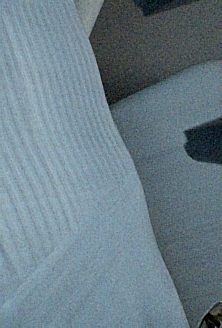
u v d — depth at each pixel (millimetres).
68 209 479
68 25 591
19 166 435
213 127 75
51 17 559
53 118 510
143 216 629
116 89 805
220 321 521
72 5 620
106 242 527
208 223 706
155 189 709
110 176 576
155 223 716
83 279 475
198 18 790
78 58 588
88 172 535
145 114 697
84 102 579
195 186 701
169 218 712
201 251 713
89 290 481
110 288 518
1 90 443
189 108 688
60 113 524
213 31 783
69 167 506
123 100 711
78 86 573
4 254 385
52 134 501
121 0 821
